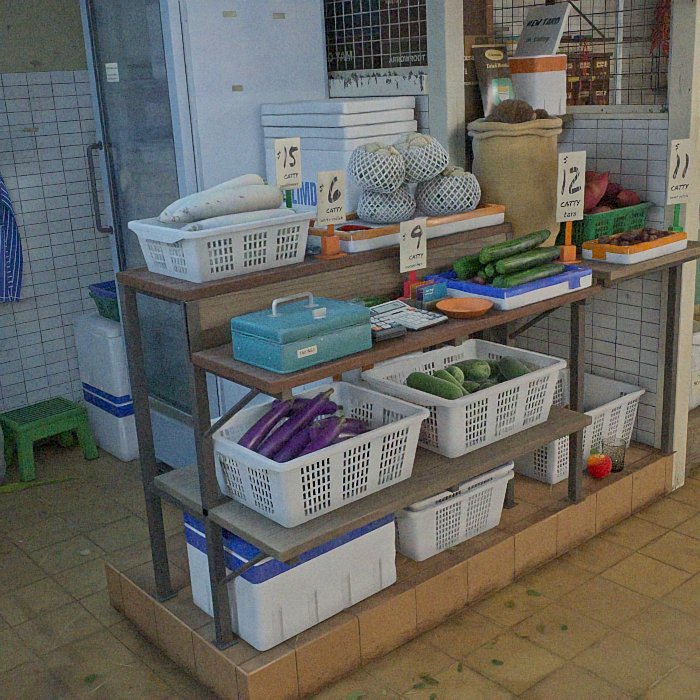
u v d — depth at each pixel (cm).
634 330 323.4
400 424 214.6
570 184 267.8
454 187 257.2
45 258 387.3
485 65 300.2
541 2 554.6
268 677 218.1
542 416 255.1
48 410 376.7
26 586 287.2
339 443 204.4
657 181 303.7
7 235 372.5
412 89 284.8
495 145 268.2
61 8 372.3
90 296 403.4
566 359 349.5
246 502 214.7
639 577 273.5
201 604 240.5
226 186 221.1
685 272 304.8
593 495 294.1
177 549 273.8
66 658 249.6
